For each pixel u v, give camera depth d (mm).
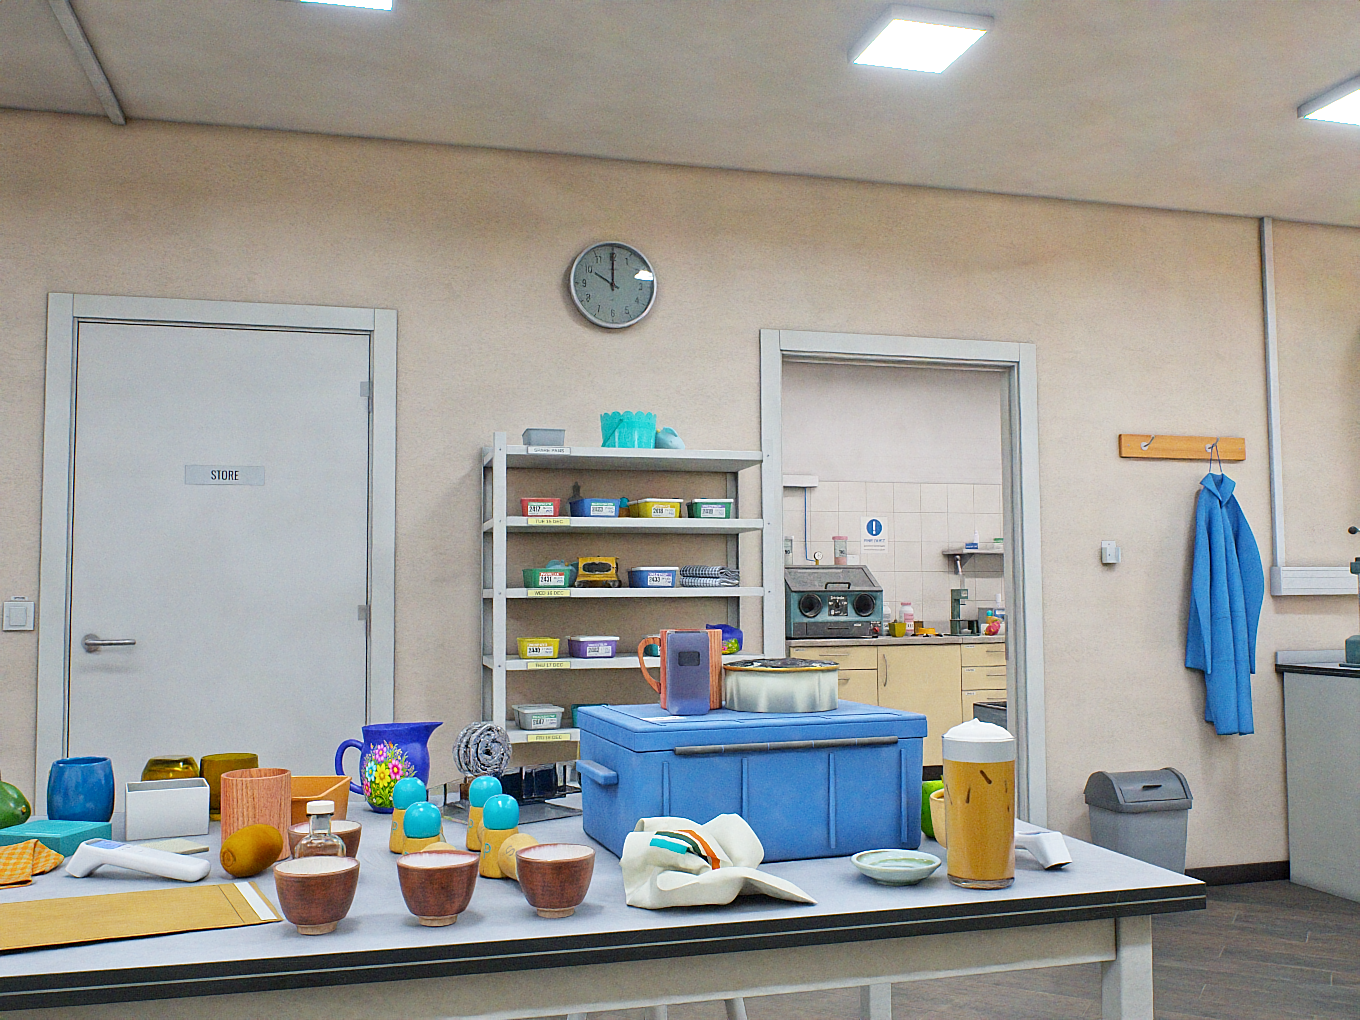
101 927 1099
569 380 4191
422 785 1471
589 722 1537
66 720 3714
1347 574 4917
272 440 3924
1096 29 3301
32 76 3544
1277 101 3789
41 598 3705
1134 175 4472
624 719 1434
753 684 1492
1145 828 4343
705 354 4324
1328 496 4989
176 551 3828
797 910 1185
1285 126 3995
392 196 4072
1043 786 4550
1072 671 4627
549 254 4200
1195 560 4666
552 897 1149
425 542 4030
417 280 4077
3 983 981
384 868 1376
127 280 3839
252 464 3904
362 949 1060
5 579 3695
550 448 3743
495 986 1129
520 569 4107
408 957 1065
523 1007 1135
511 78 3602
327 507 3956
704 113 3878
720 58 3477
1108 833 4404
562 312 4199
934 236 4590
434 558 4035
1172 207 4847
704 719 1414
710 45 3393
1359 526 5021
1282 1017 3249
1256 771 4815
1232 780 4784
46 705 3690
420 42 3360
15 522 3712
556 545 4143
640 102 3787
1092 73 3585
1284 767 4851
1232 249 4941
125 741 3755
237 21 3222
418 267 4080
